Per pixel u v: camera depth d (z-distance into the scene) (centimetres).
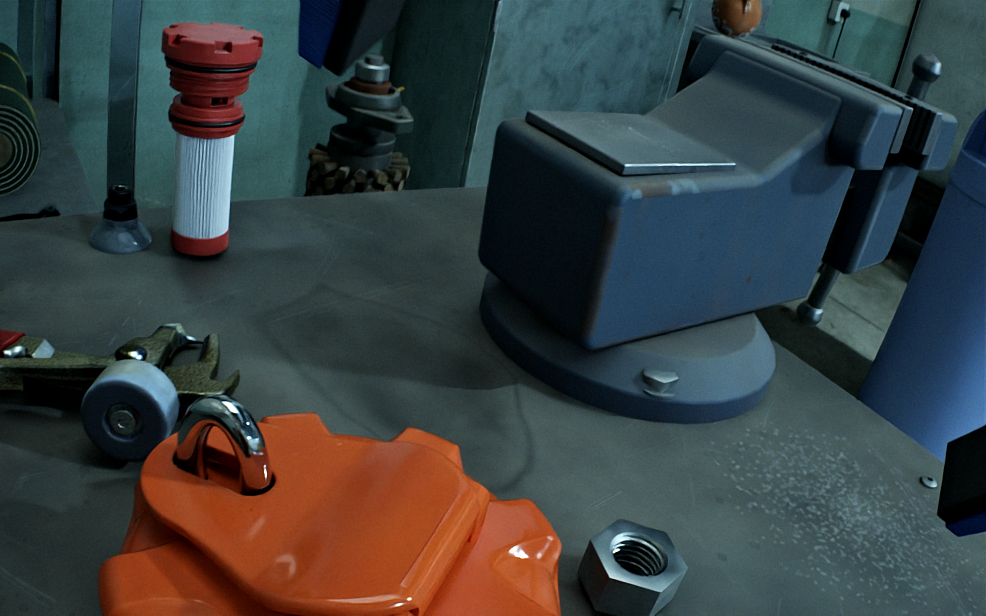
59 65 156.0
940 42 345.2
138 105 181.2
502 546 21.5
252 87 196.3
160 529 19.7
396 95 78.6
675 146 36.5
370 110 77.0
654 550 26.5
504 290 40.9
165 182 195.0
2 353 27.7
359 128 79.3
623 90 207.5
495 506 23.0
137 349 28.8
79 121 174.3
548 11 181.5
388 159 81.5
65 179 125.7
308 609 16.6
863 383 230.3
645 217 32.8
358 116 76.5
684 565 25.8
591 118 37.8
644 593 24.6
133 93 89.0
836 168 40.0
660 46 207.2
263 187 212.2
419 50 202.4
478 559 20.9
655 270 35.0
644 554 26.9
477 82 183.8
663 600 25.4
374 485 20.6
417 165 209.7
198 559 18.7
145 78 179.0
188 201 39.4
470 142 189.3
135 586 17.6
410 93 208.4
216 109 37.4
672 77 215.5
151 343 30.5
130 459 26.4
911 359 204.1
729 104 41.0
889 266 350.7
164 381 26.9
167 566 18.3
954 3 334.8
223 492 19.9
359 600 16.8
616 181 31.9
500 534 22.0
